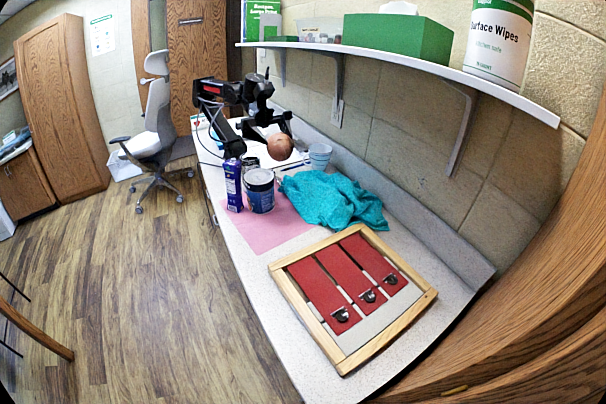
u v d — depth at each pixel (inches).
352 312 17.30
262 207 26.97
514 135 13.36
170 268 52.28
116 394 23.73
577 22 4.33
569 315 2.53
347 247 22.93
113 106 74.90
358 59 26.48
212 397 29.78
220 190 30.98
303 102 41.84
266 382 33.91
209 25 71.04
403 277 20.09
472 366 5.51
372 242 23.79
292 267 20.68
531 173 12.72
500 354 4.48
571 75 7.01
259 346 39.87
